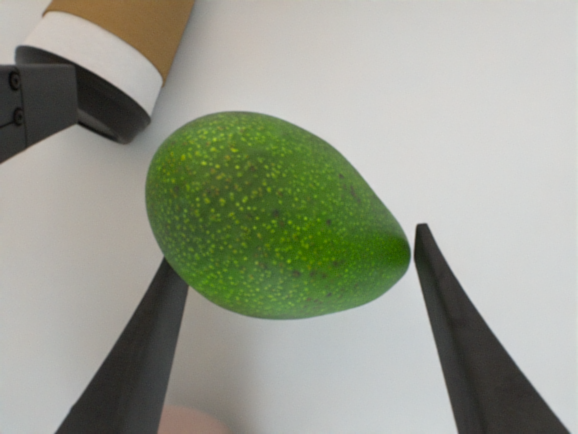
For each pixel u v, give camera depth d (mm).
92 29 197
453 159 236
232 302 122
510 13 243
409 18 247
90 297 244
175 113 253
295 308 125
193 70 255
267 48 253
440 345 121
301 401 228
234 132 115
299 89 248
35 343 244
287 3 255
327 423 225
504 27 242
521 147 233
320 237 116
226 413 230
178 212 113
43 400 240
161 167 117
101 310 243
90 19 196
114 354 114
